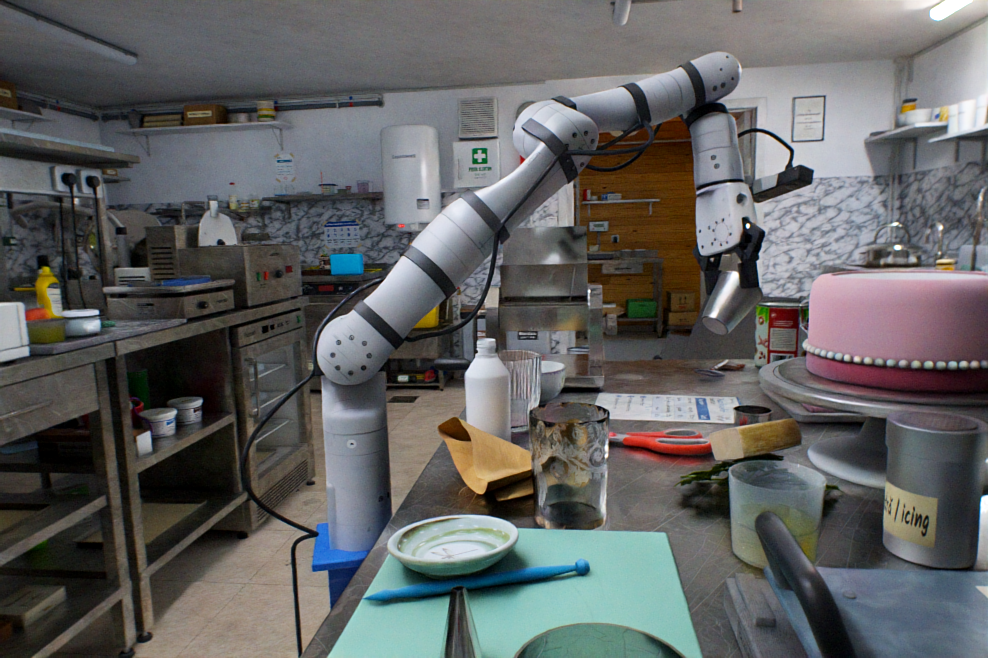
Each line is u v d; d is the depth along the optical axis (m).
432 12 3.540
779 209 5.096
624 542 0.539
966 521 0.500
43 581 1.938
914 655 0.341
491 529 0.531
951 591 0.398
